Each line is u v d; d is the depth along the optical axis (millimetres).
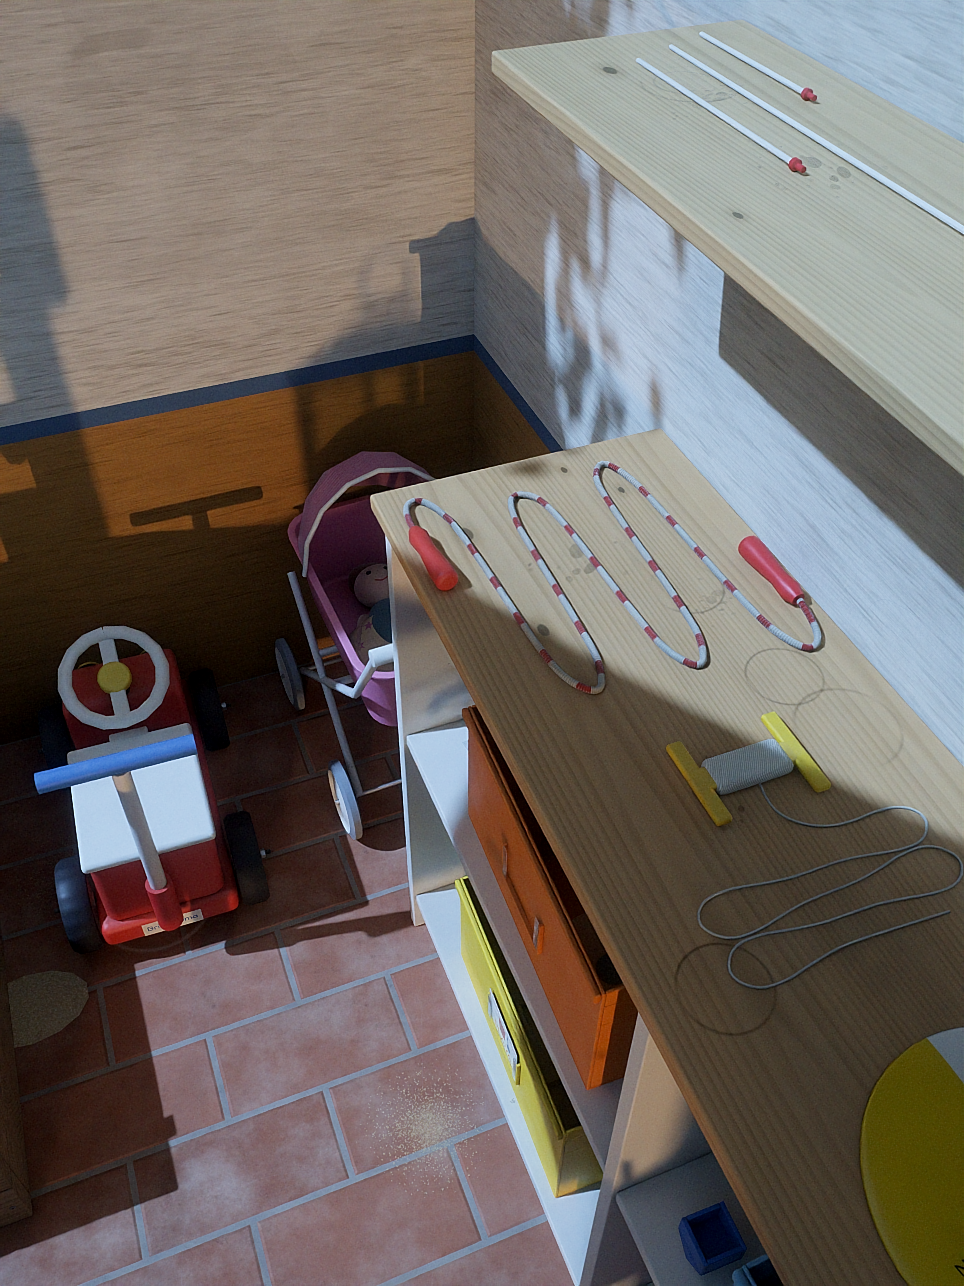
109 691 1776
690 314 1219
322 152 1596
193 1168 1561
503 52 934
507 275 1682
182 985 1755
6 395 1660
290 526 1938
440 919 1737
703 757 984
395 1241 1495
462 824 1398
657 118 832
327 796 2016
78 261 1571
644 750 989
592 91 871
